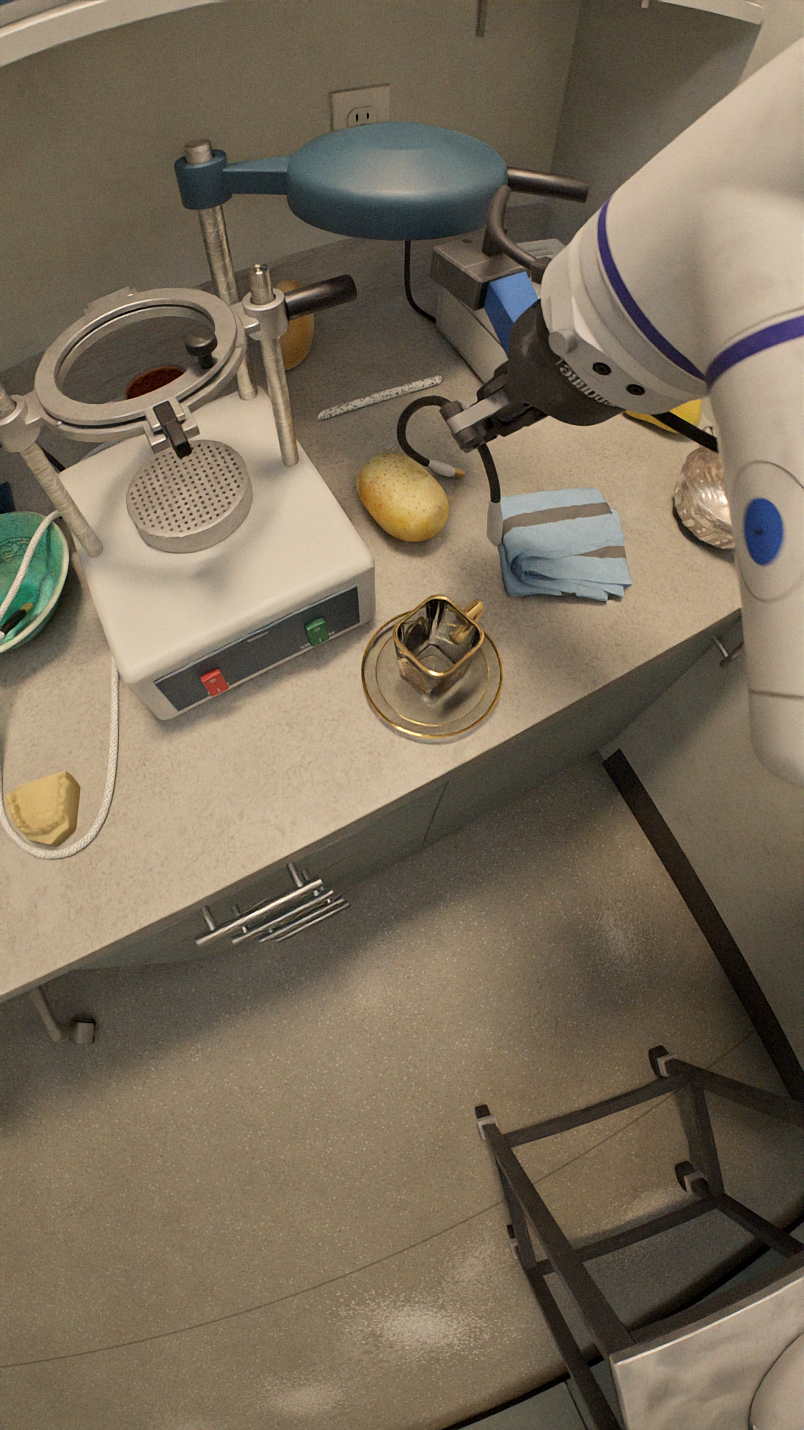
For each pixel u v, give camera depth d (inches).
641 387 9.41
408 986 49.43
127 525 18.86
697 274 6.43
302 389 26.36
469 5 15.38
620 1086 46.51
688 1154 44.14
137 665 17.26
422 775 20.61
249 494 18.72
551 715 21.44
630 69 17.12
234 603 17.92
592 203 24.49
